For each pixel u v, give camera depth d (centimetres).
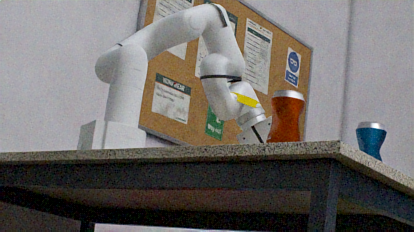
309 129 370.0
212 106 193.6
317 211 122.1
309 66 370.2
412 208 150.2
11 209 225.7
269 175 130.2
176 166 143.7
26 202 221.6
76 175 160.2
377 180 137.7
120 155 148.9
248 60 328.1
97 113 257.0
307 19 374.6
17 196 219.1
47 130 239.0
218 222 209.6
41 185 166.5
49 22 241.8
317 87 378.7
